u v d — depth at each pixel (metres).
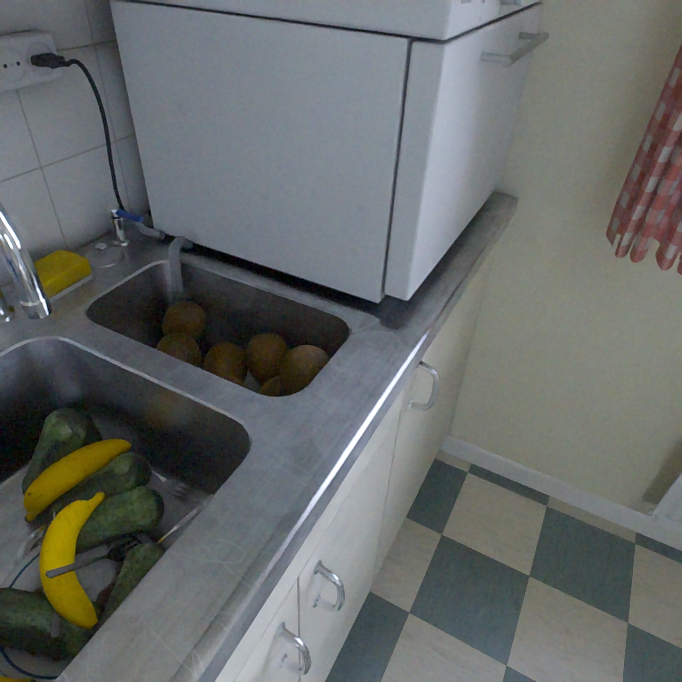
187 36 0.708
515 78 0.937
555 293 1.266
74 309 0.781
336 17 0.602
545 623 1.325
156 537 0.697
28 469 0.704
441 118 0.633
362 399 0.658
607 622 1.333
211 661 0.423
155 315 0.932
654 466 1.397
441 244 0.846
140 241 0.949
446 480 1.655
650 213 0.887
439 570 1.422
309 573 0.700
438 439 1.515
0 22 0.697
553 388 1.415
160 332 0.954
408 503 1.382
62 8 0.762
